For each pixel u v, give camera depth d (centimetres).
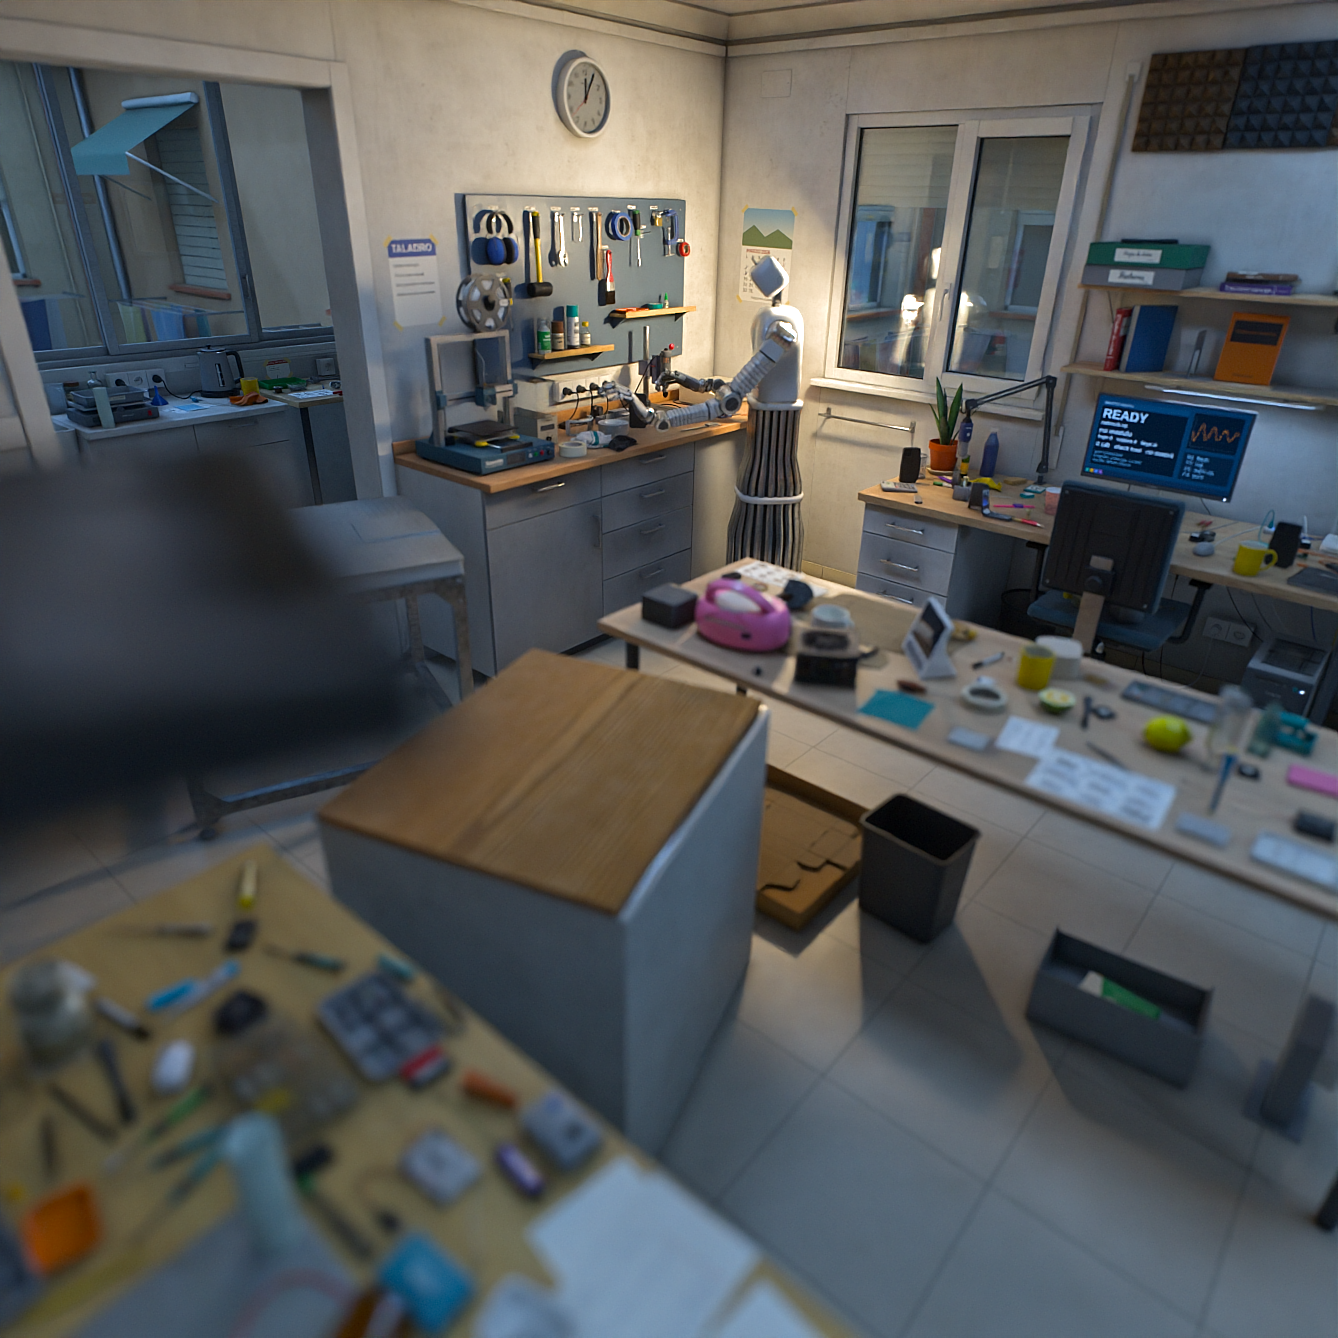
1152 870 278.8
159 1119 114.5
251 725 22.8
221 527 32.7
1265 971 242.5
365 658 23.8
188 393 461.1
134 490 36.1
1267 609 357.9
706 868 183.7
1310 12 293.3
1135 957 246.1
